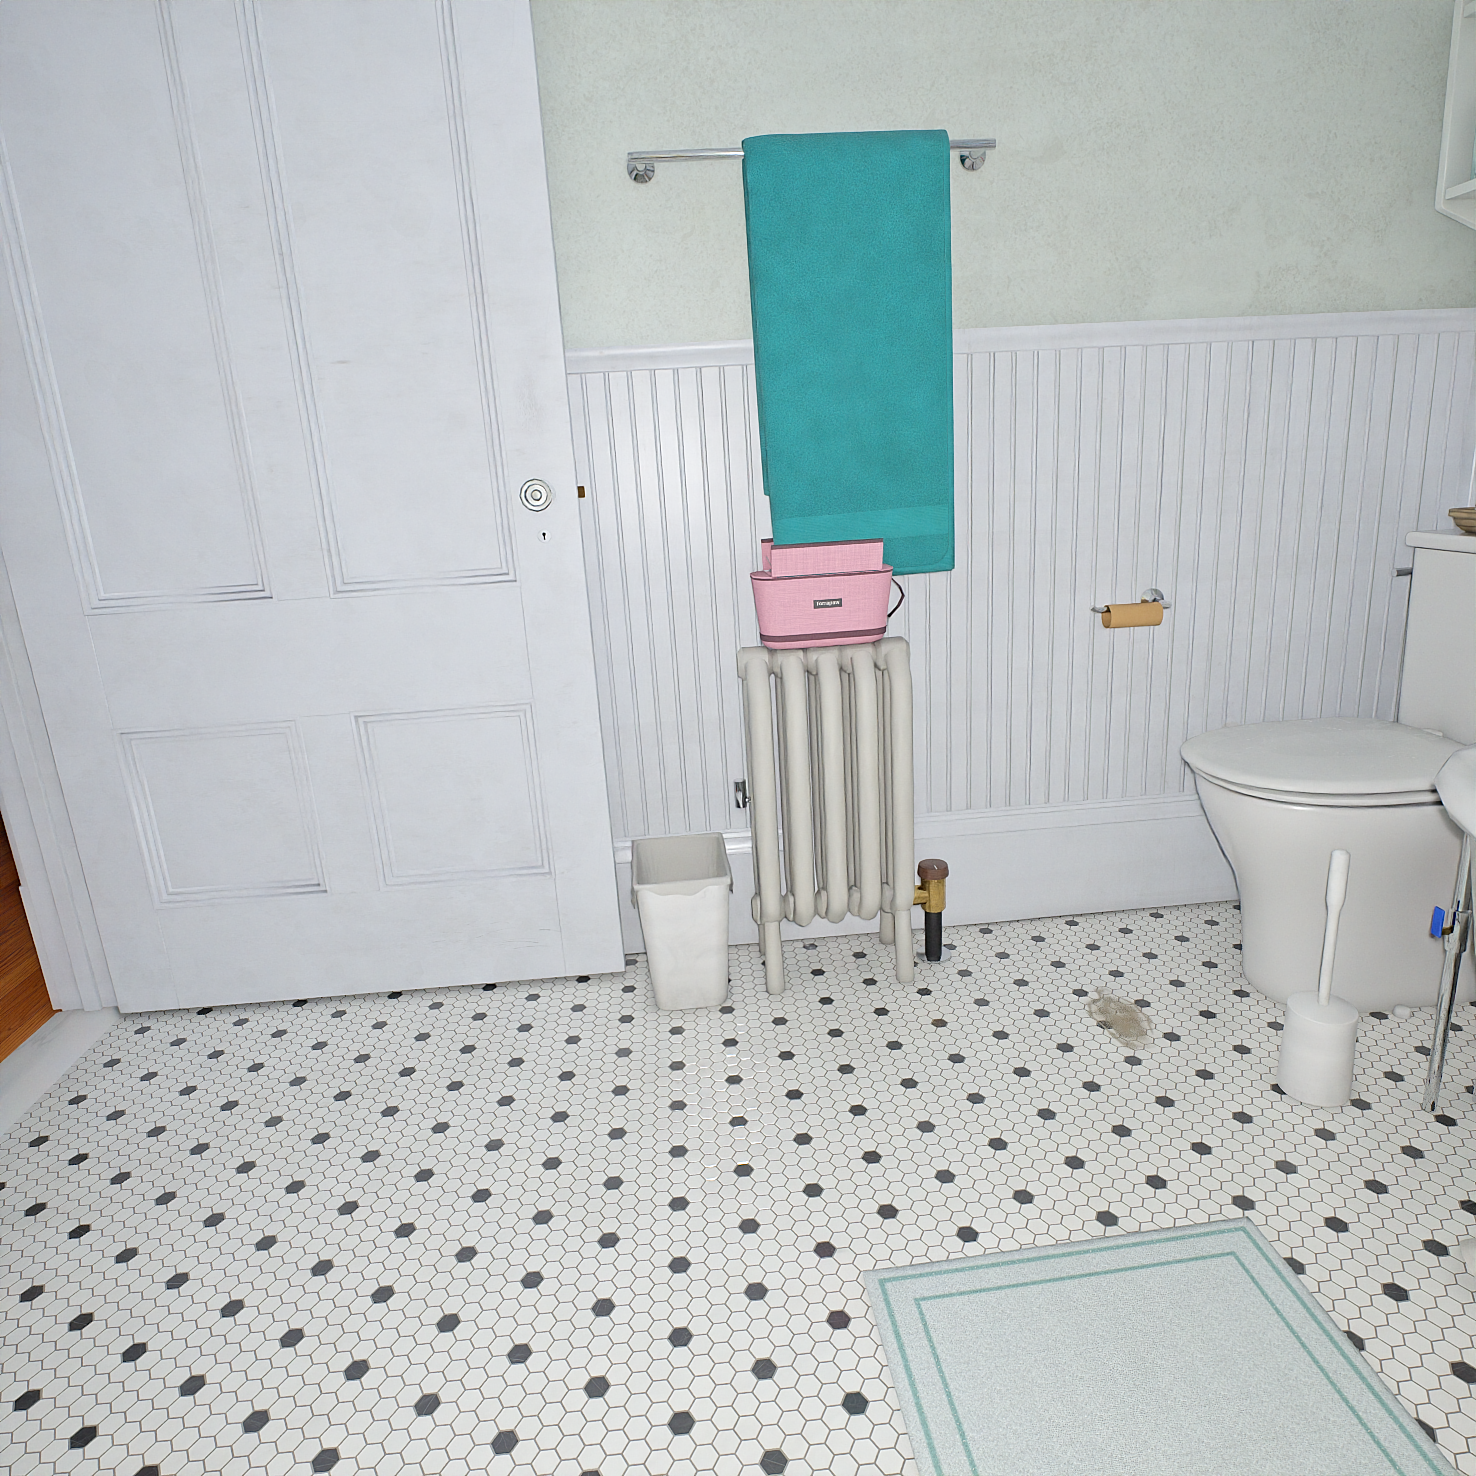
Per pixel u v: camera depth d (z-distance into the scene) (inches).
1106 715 76.87
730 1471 37.41
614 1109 59.53
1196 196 67.36
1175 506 72.82
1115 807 78.44
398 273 61.55
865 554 64.23
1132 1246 46.62
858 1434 38.57
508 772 70.68
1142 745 77.68
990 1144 54.57
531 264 61.56
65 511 63.30
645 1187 52.85
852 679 68.88
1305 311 69.96
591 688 69.02
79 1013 73.78
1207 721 77.57
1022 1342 41.91
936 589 73.11
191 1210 52.85
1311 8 64.73
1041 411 70.24
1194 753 64.62
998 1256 46.56
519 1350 43.24
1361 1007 64.39
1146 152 66.38
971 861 78.61
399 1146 57.23
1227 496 72.92
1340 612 75.99
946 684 75.19
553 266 61.68
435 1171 54.96
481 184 60.14
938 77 64.22
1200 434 71.53
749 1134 56.60
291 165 59.49
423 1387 41.66
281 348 61.74
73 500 63.40
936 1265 46.26
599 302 66.31
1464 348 71.30
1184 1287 44.12
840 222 62.59
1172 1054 61.58
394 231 60.90
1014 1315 43.27
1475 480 72.38
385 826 70.85
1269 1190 49.85
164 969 72.15
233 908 71.31
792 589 64.72
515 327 62.46
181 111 57.93
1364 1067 59.05
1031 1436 37.80
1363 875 60.23
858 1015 68.12
